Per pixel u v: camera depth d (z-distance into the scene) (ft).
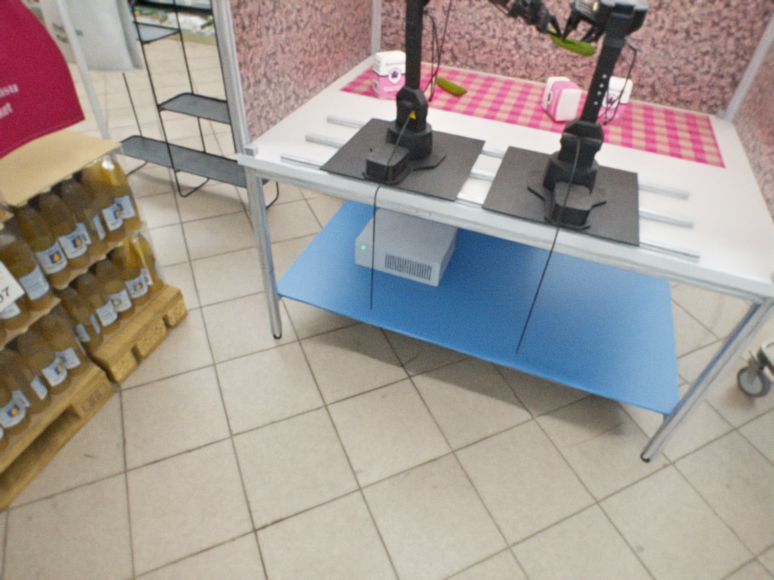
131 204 5.636
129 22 4.481
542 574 4.447
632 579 4.438
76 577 4.230
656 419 5.760
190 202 8.718
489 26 6.324
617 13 3.306
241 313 6.742
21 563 4.281
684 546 4.675
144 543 4.479
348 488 4.978
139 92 12.374
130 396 5.661
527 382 6.089
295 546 4.535
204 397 5.704
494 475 5.154
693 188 4.581
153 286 6.354
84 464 5.014
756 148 4.970
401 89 4.242
